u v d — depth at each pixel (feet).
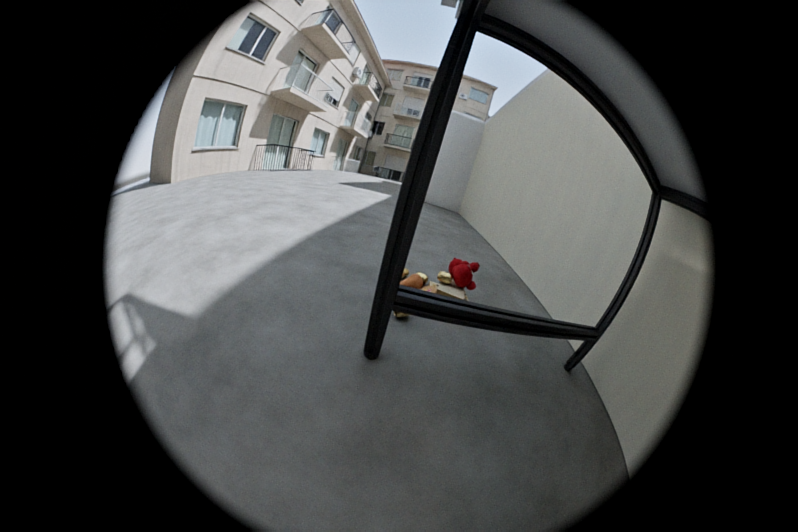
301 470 0.506
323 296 2.014
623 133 0.532
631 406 0.619
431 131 0.796
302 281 2.112
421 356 1.671
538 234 4.163
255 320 1.349
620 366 1.133
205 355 0.772
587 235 2.461
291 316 1.589
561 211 3.322
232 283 1.572
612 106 0.430
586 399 1.249
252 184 6.851
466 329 2.200
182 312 0.872
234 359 0.926
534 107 4.431
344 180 15.862
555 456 0.690
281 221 3.578
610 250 1.862
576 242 2.757
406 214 0.995
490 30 0.433
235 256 1.993
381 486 0.569
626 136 0.526
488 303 2.924
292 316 1.595
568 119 2.738
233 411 0.596
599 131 1.790
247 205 3.975
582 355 1.572
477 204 10.048
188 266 1.345
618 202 1.664
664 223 0.724
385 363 1.497
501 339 2.161
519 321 1.267
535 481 0.522
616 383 1.069
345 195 8.291
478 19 0.354
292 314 1.616
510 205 6.064
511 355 1.917
